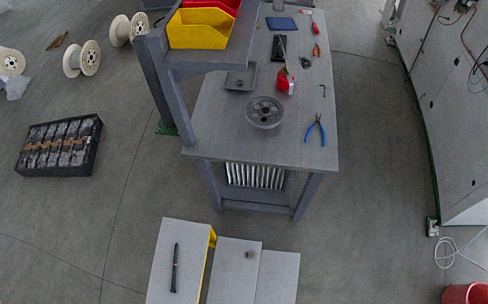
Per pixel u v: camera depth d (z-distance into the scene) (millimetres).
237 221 1731
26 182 1855
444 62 1630
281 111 1054
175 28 613
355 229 1680
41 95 2426
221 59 643
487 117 1150
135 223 1717
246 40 682
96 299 1417
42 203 1760
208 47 662
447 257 1499
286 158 1018
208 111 1134
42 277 1446
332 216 1733
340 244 1635
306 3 1758
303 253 1617
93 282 1480
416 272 1481
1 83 2507
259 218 1739
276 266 1396
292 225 1711
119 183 1867
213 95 1179
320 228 1695
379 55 2576
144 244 1646
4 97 2485
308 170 1012
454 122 1541
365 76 2392
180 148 2009
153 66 1556
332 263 1575
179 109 851
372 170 1895
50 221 1685
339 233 1672
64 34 3028
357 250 1608
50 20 3518
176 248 1049
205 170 1204
